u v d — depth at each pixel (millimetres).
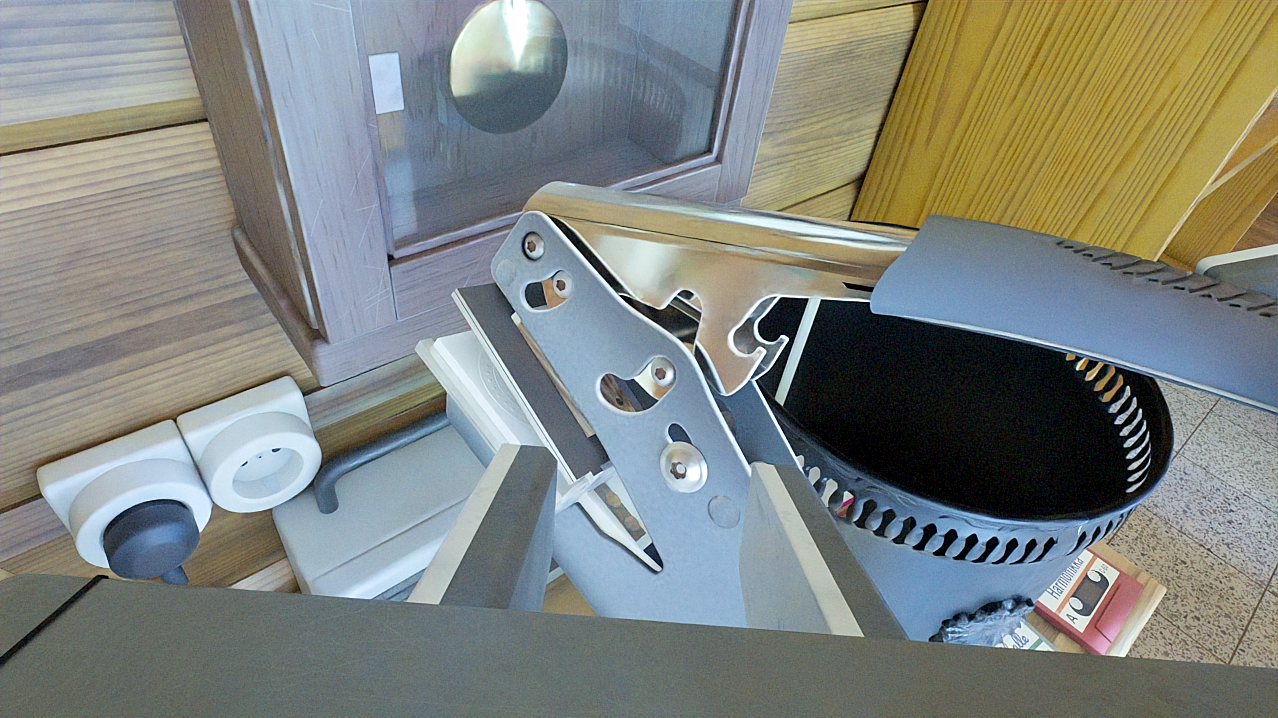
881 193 779
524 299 199
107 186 321
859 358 471
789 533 87
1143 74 559
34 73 280
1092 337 132
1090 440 359
